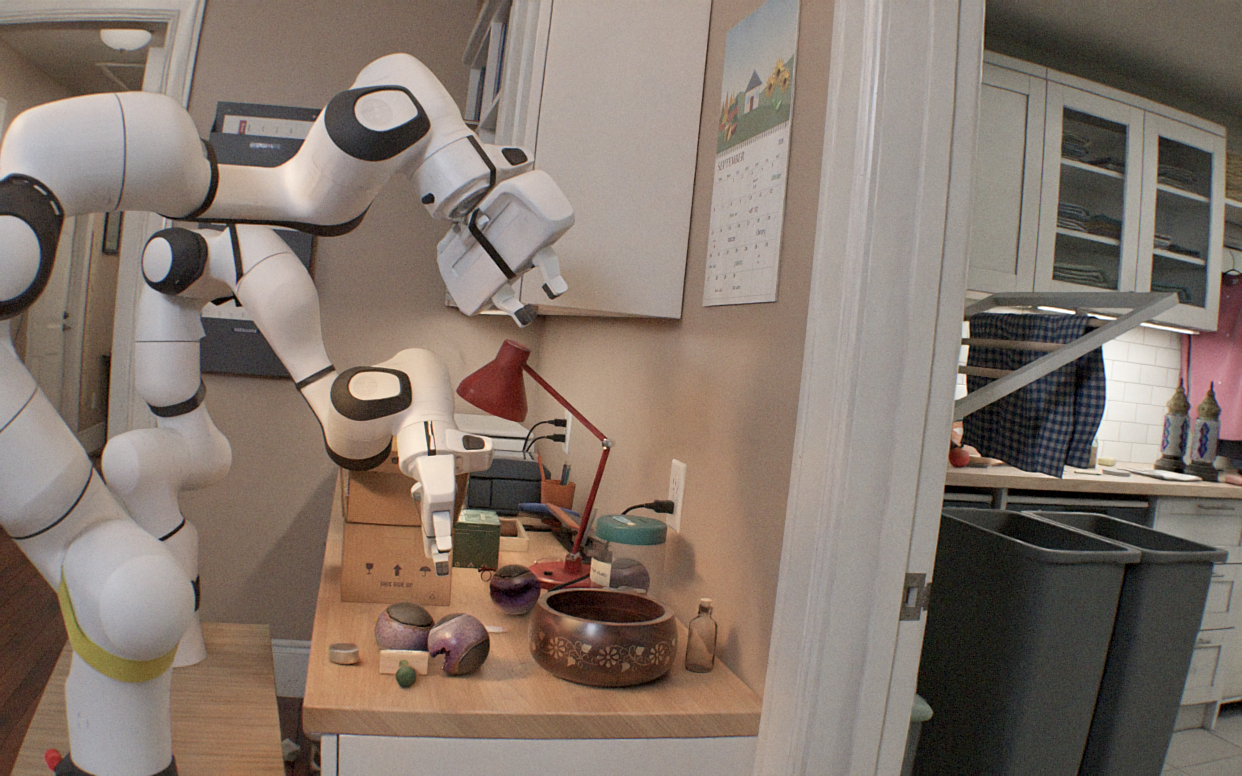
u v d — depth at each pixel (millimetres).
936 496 1161
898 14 1090
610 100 1687
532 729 1176
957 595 2214
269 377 2918
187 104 2748
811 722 1154
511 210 1010
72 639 824
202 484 1597
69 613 827
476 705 1175
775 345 1356
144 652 811
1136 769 2072
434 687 1217
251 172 995
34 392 794
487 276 1070
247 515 2938
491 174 1038
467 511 1943
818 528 1162
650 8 1688
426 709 1143
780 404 1326
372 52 2898
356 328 2974
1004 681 2016
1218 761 2988
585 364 2478
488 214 1021
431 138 1019
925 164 1104
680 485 1683
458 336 3058
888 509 1133
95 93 5518
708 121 1696
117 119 783
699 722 1233
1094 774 2089
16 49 4276
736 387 1484
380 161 970
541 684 1274
